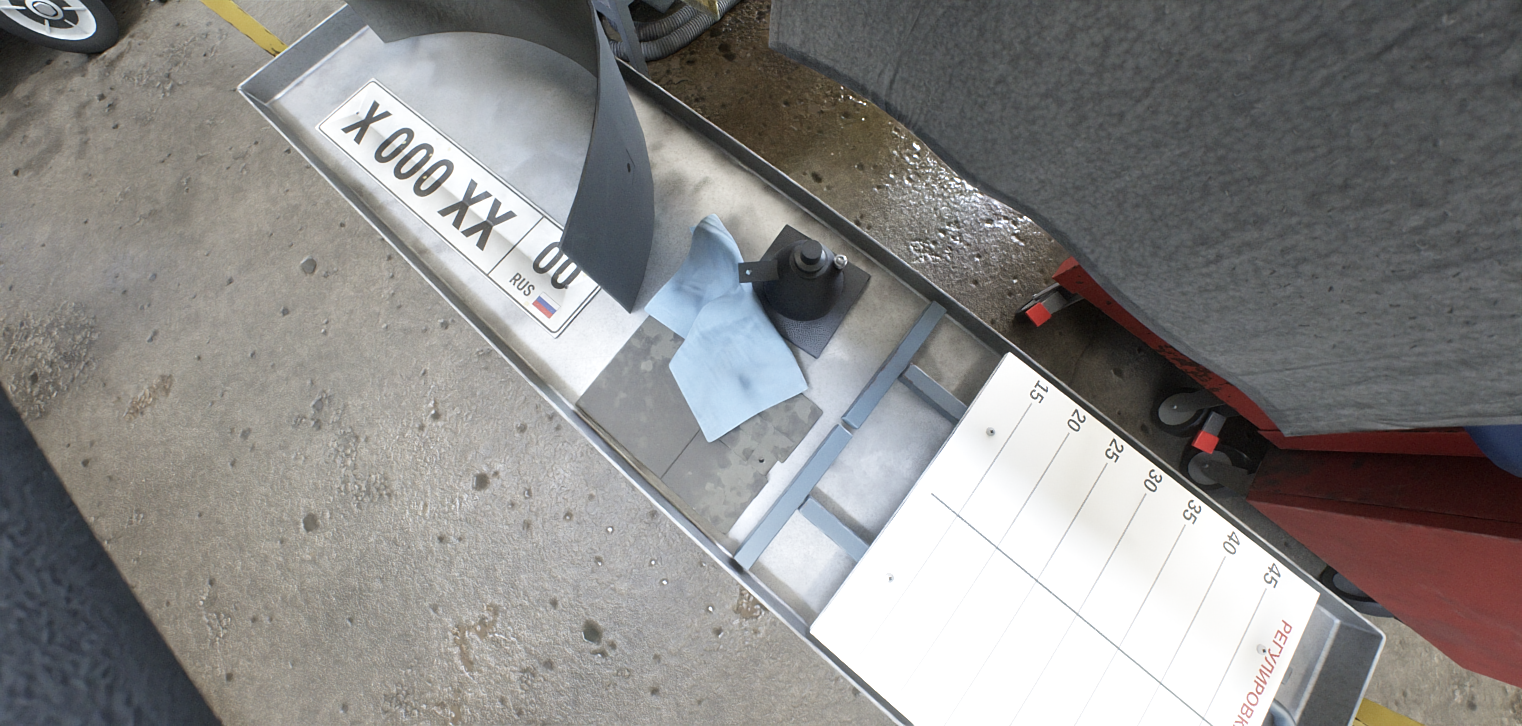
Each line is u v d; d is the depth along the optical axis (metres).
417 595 0.635
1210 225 0.148
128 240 0.786
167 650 0.050
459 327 0.739
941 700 0.323
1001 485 0.362
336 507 0.666
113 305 0.752
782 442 0.390
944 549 0.350
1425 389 0.138
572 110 0.492
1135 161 0.153
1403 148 0.102
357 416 0.701
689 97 0.855
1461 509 0.363
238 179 0.817
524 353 0.421
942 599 0.341
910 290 0.436
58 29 0.839
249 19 0.448
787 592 0.369
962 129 0.187
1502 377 0.121
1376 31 0.091
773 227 0.454
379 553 0.650
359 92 0.499
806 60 0.221
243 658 0.611
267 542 0.652
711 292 0.434
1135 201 0.164
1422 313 0.123
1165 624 0.335
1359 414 0.159
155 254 0.778
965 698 0.323
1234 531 0.351
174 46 0.906
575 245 0.283
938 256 0.769
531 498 0.671
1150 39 0.120
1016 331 0.735
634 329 0.427
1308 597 0.338
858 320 0.429
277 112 0.496
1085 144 0.159
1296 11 0.097
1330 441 0.470
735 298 0.395
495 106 0.495
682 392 0.400
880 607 0.340
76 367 0.723
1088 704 0.321
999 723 0.319
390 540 0.654
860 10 0.182
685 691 0.605
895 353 0.399
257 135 0.843
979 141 0.185
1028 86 0.153
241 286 0.760
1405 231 0.111
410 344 0.732
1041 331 0.735
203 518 0.661
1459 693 0.594
